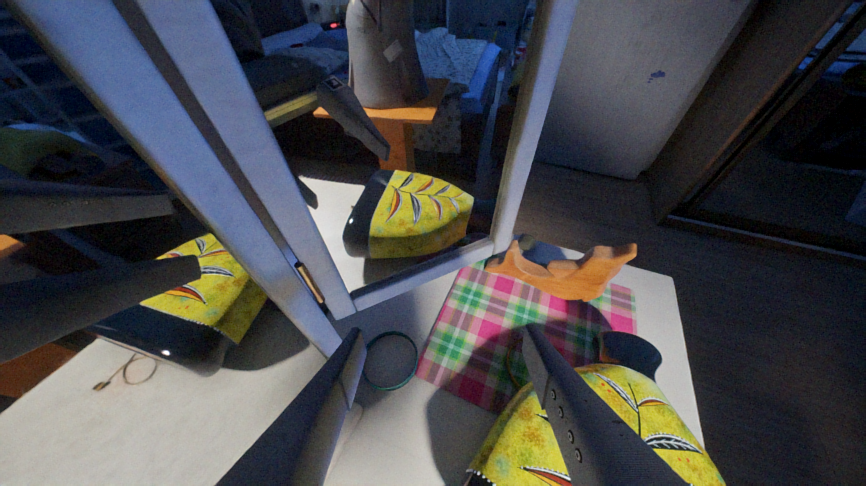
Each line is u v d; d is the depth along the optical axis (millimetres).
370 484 245
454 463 254
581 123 1703
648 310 355
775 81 977
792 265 1313
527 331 122
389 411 284
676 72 1363
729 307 1171
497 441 210
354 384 118
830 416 896
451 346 326
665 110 1482
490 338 331
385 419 279
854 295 1195
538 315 351
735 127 1113
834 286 1228
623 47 1386
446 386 296
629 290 372
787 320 1124
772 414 904
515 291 376
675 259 1355
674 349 320
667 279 387
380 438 269
